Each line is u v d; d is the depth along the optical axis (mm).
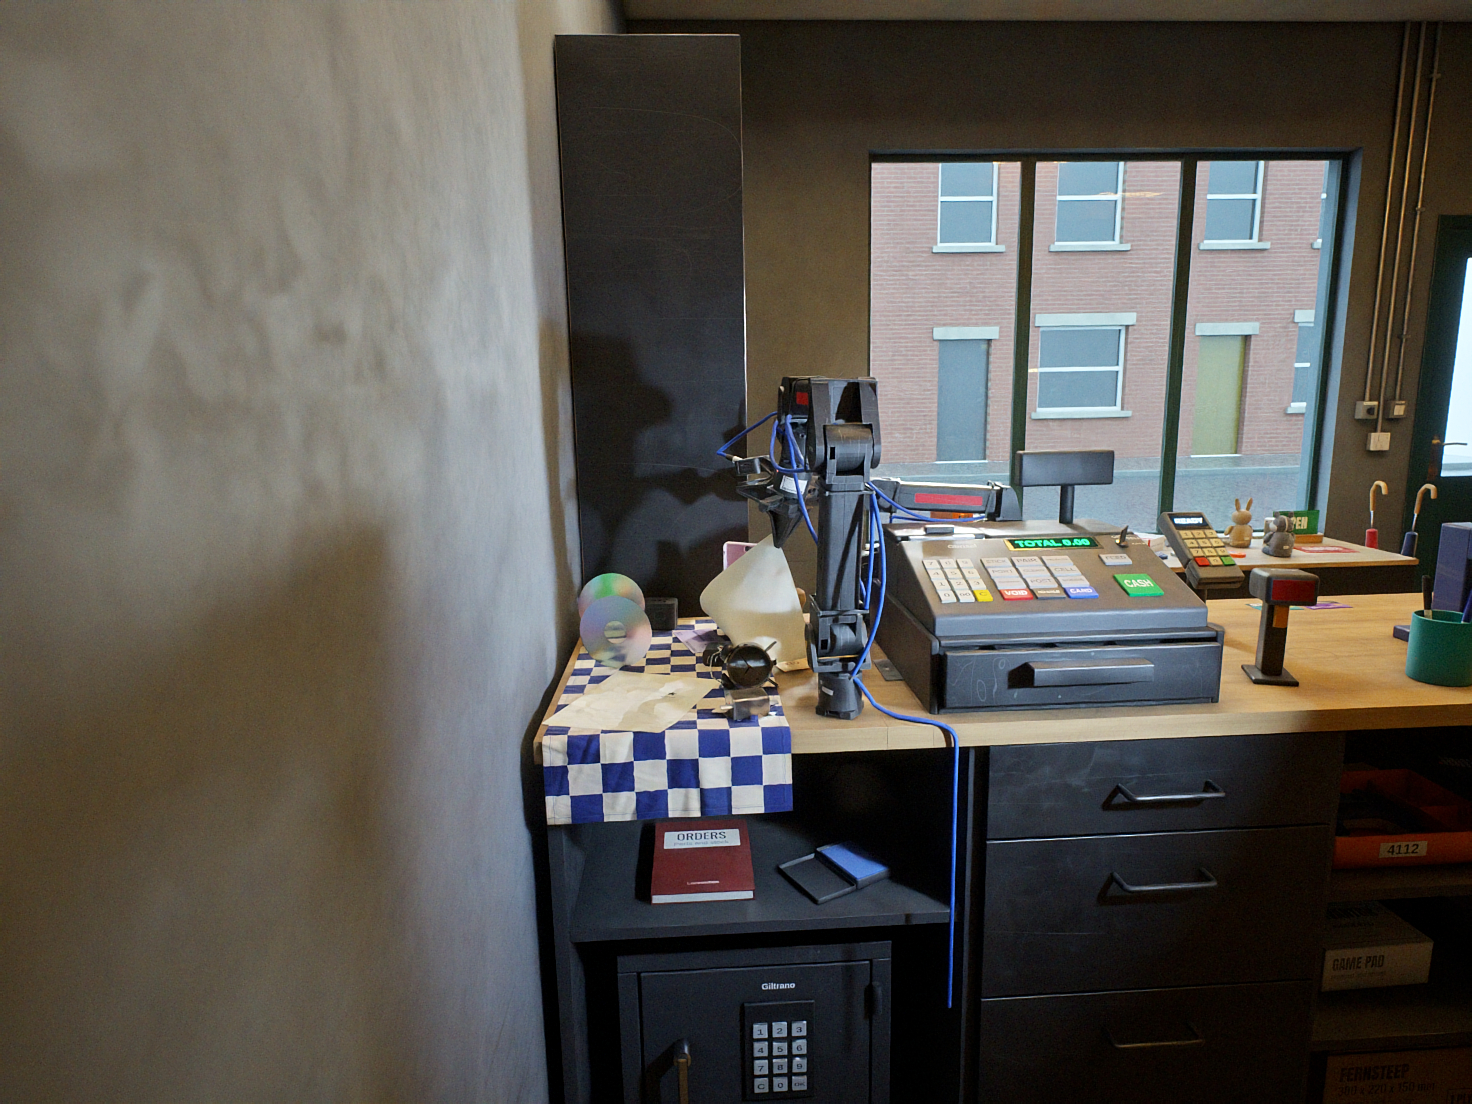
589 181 1669
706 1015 1338
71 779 327
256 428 474
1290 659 1397
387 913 648
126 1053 353
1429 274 4310
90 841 336
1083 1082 1283
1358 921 1489
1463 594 1427
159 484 386
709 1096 1363
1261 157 4250
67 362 331
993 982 1244
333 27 595
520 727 1149
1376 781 1553
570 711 1225
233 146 458
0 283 300
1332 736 1206
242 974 443
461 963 839
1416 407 4420
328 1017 542
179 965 390
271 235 497
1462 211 4263
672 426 1761
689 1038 1343
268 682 479
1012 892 1221
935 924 1400
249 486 464
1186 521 1582
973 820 1217
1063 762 1190
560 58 1628
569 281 1700
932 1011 1435
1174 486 4522
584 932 1224
